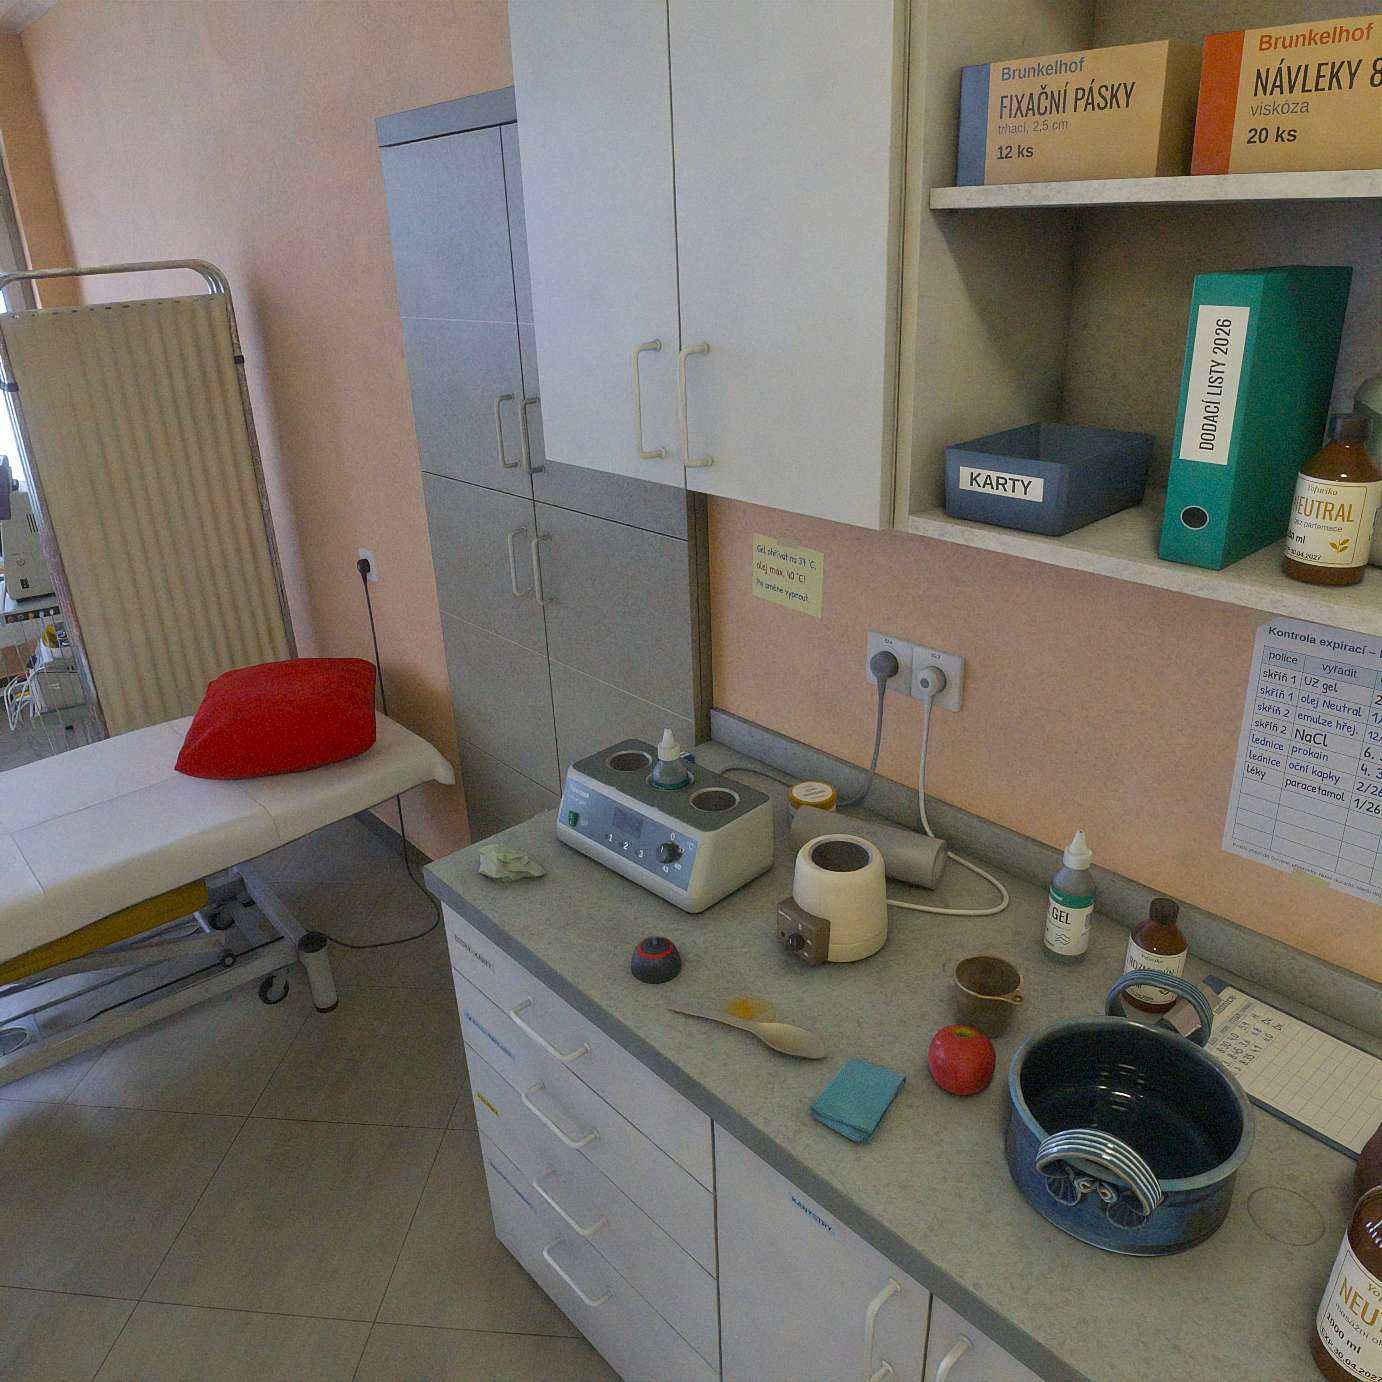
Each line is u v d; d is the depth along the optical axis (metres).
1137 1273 0.905
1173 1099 1.050
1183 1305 0.874
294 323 2.757
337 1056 2.468
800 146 1.019
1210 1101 1.003
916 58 0.921
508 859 1.509
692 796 1.479
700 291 1.178
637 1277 1.467
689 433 1.261
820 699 1.690
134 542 2.878
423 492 2.488
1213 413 0.844
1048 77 0.870
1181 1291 0.886
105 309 2.667
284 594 3.189
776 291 1.096
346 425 2.696
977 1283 0.905
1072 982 1.264
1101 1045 1.069
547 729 2.283
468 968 1.591
